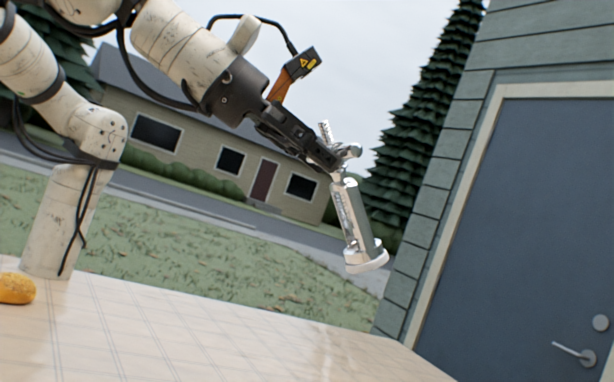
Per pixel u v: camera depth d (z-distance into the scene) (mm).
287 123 578
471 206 2717
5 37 798
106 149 1008
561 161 2365
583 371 2022
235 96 597
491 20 2991
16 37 814
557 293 2198
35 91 892
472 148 2833
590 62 2395
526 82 2665
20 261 1006
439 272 2755
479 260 2574
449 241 2753
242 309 1269
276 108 575
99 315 901
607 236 2096
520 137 2592
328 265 11509
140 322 935
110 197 9934
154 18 580
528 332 2254
